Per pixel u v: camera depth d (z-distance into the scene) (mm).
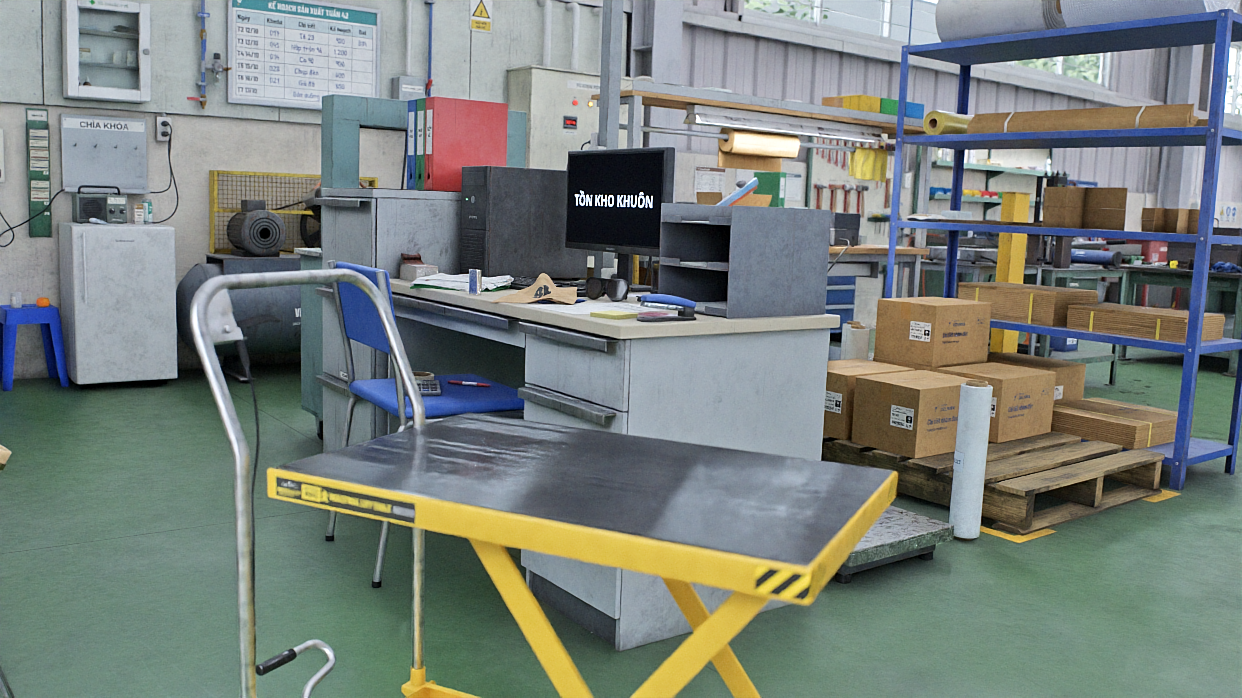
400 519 1223
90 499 3251
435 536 3044
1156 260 10967
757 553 1051
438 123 3480
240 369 5483
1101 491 3548
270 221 5429
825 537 1111
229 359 5647
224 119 5708
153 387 5184
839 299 7991
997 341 5419
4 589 2479
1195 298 3791
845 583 2775
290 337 5530
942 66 9269
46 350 5280
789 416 2517
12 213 5143
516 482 1287
